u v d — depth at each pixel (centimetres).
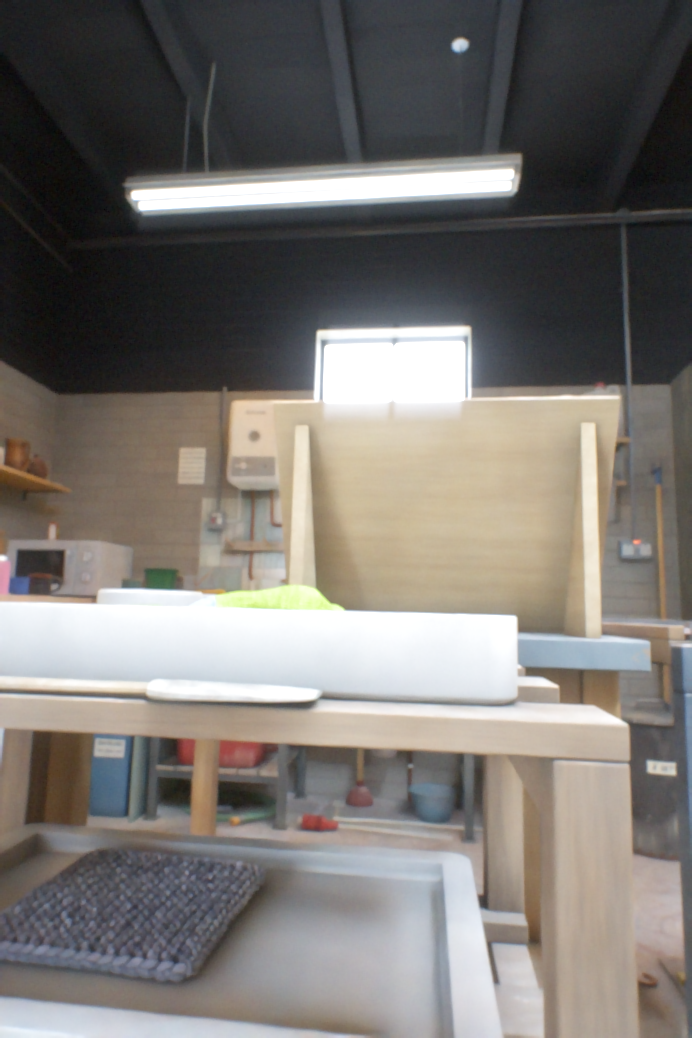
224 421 346.6
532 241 341.2
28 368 336.2
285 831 260.9
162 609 43.1
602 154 317.2
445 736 35.9
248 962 52.0
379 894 65.2
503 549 91.7
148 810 271.4
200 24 252.4
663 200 335.6
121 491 349.7
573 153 317.1
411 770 308.5
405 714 36.4
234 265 360.6
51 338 356.5
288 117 298.9
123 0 243.2
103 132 311.5
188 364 355.5
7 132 313.3
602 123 297.3
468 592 94.6
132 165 334.3
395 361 353.7
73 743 86.7
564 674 80.9
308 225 358.5
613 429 84.4
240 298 357.3
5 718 39.2
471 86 278.5
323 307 350.4
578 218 332.3
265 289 356.2
